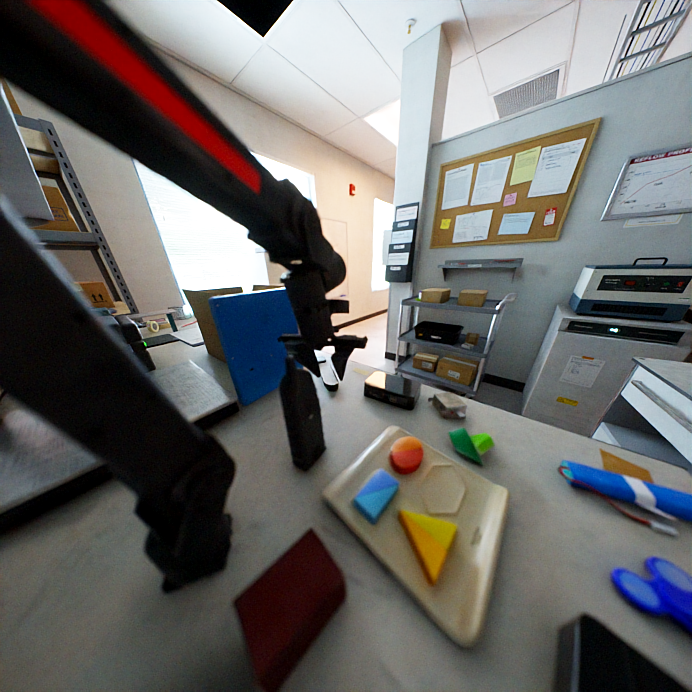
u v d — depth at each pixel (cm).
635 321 116.3
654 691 13.3
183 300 220.7
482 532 23.3
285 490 29.3
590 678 13.7
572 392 138.0
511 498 27.5
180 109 13.5
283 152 251.1
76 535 24.9
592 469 28.9
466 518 24.7
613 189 133.2
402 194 202.4
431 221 202.5
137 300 188.2
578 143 134.8
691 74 107.3
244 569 21.7
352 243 382.6
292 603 16.0
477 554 21.5
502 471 31.1
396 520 24.2
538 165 148.3
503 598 19.4
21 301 9.6
